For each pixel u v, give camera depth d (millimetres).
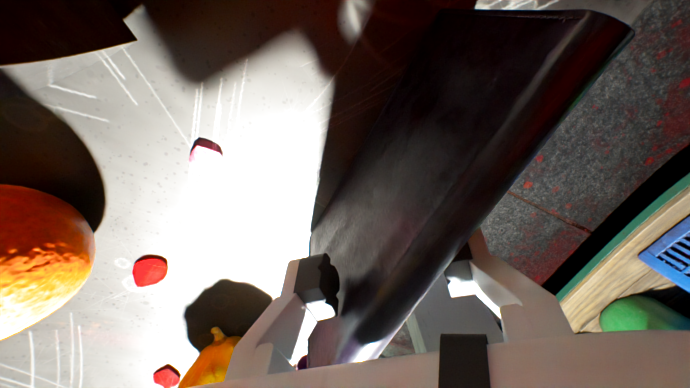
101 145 180
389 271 110
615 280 1261
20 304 154
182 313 236
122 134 179
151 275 215
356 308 120
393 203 123
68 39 121
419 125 129
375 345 114
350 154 195
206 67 168
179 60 166
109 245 207
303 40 167
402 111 152
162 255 214
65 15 124
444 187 100
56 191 189
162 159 186
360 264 129
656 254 1166
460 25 135
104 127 176
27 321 163
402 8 165
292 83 175
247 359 105
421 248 101
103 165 185
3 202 156
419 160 119
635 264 1233
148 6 155
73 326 231
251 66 170
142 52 163
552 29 86
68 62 128
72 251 167
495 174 90
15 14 112
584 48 79
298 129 186
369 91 180
